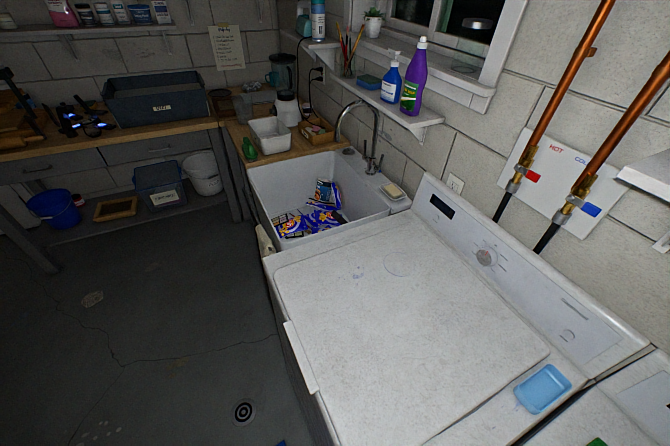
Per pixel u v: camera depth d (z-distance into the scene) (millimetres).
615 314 616
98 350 1572
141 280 1915
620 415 616
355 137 1567
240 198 2224
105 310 1748
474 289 817
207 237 2224
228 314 1754
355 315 745
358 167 1431
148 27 1660
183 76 1951
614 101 576
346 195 1551
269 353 1590
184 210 2147
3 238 2149
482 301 788
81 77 1824
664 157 428
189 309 1771
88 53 1771
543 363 692
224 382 1475
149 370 1506
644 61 524
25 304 1760
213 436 1309
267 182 1482
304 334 703
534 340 711
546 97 682
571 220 700
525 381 652
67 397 1403
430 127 1046
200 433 1315
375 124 1226
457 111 921
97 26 1613
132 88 1866
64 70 1769
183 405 1394
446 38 1027
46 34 1500
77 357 1542
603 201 631
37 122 1586
